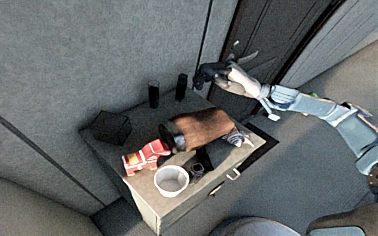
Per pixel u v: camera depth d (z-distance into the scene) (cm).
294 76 185.1
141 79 65.6
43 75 45.8
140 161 51.5
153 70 65.8
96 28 45.0
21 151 58.7
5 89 43.7
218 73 57.8
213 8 61.6
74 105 57.3
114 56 53.0
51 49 42.8
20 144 56.5
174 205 54.5
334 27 146.3
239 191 157.7
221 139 68.1
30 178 70.1
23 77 43.8
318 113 80.1
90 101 59.7
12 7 36.5
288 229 118.3
